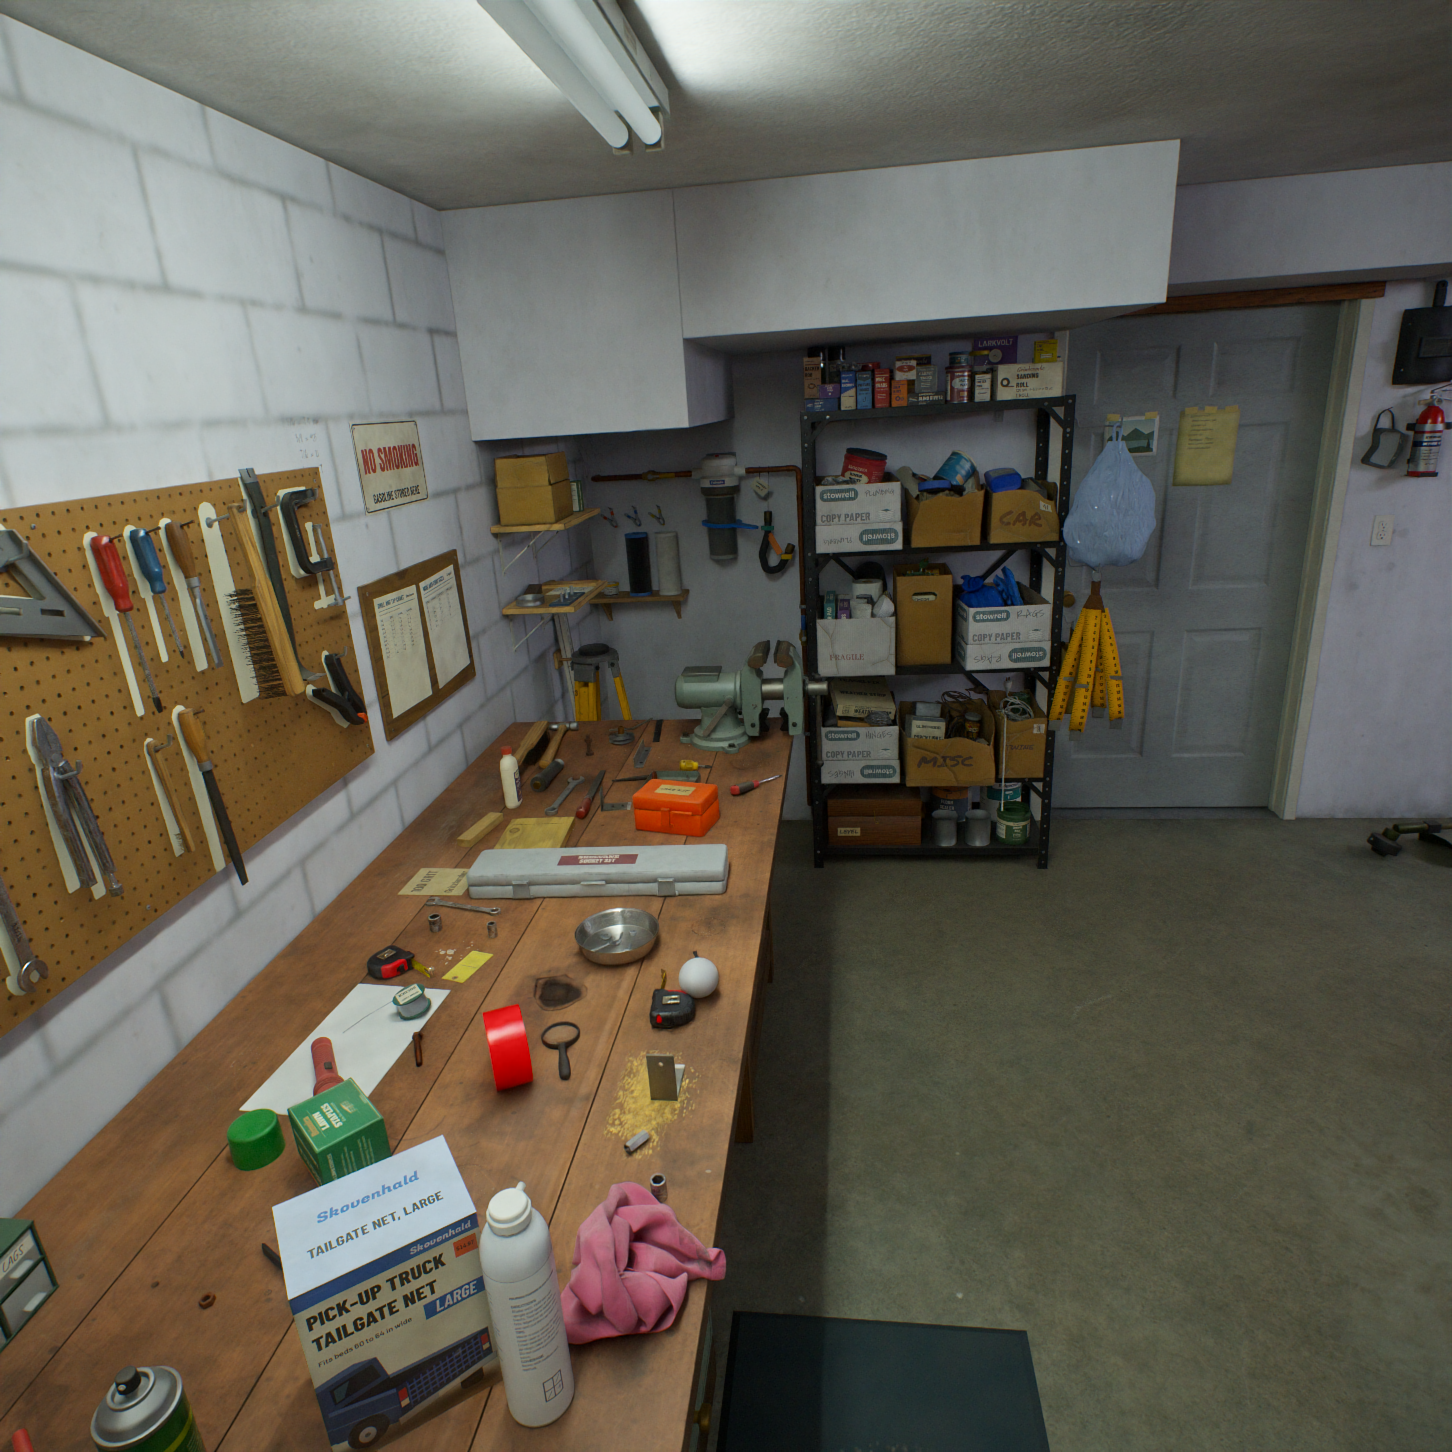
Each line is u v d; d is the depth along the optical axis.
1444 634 3.645
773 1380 1.822
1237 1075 2.543
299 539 1.755
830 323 2.471
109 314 1.370
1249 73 1.776
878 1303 1.972
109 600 1.328
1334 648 3.713
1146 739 4.027
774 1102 2.554
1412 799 3.878
